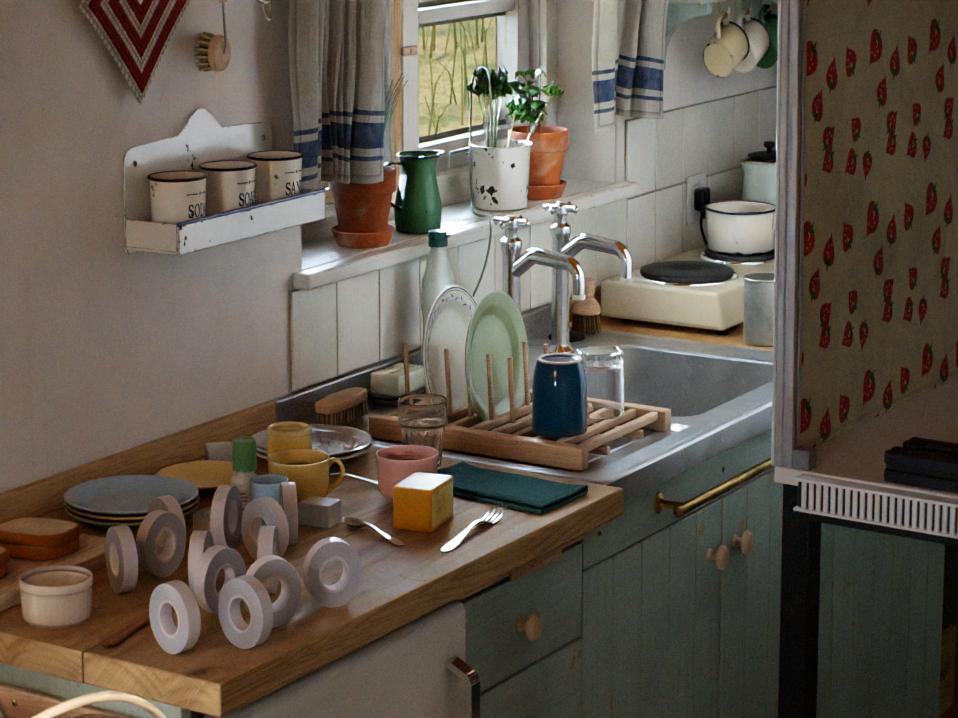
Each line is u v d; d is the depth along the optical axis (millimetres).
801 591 3906
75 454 3583
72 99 3511
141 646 2966
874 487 3784
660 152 5026
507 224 4298
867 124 4064
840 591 4552
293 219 3812
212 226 3641
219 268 3837
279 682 2940
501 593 3504
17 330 3453
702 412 4508
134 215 3642
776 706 4351
